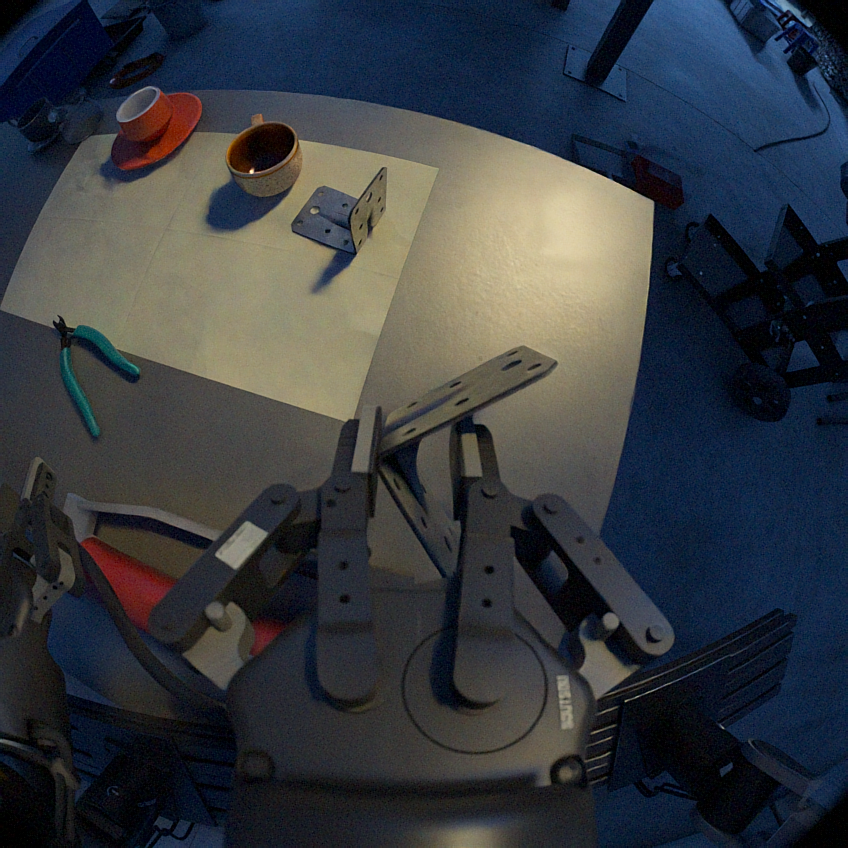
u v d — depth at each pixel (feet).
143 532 0.992
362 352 1.065
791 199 4.597
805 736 4.057
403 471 0.525
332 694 0.214
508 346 1.094
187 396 1.026
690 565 3.991
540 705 0.233
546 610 1.060
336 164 1.093
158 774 0.774
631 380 1.116
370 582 0.294
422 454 1.062
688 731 0.787
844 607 4.232
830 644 4.171
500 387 0.440
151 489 1.002
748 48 5.134
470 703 0.220
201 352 1.034
